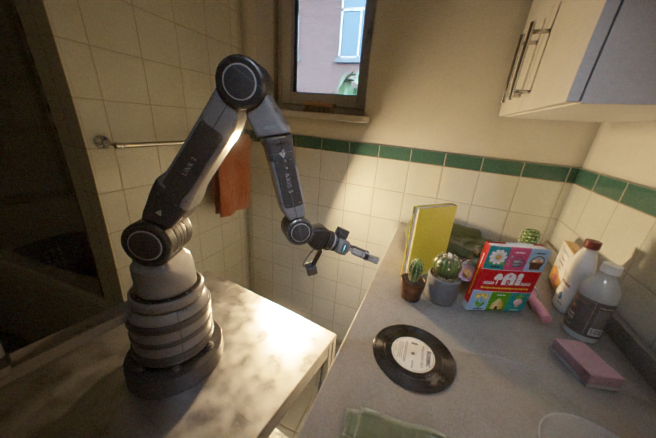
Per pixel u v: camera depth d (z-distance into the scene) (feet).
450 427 1.462
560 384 1.786
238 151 4.357
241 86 1.406
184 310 1.882
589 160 3.233
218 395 1.965
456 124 3.697
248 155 4.587
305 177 4.762
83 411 1.829
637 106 1.488
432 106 3.736
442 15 3.398
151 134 3.387
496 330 2.194
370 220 4.561
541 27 2.357
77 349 2.248
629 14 1.337
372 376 1.702
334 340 2.602
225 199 4.273
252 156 5.034
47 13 2.430
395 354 1.872
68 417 1.795
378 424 1.406
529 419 1.551
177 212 1.657
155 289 1.771
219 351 2.204
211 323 2.207
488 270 2.219
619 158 2.735
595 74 1.431
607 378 1.759
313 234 1.818
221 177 4.114
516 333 2.183
